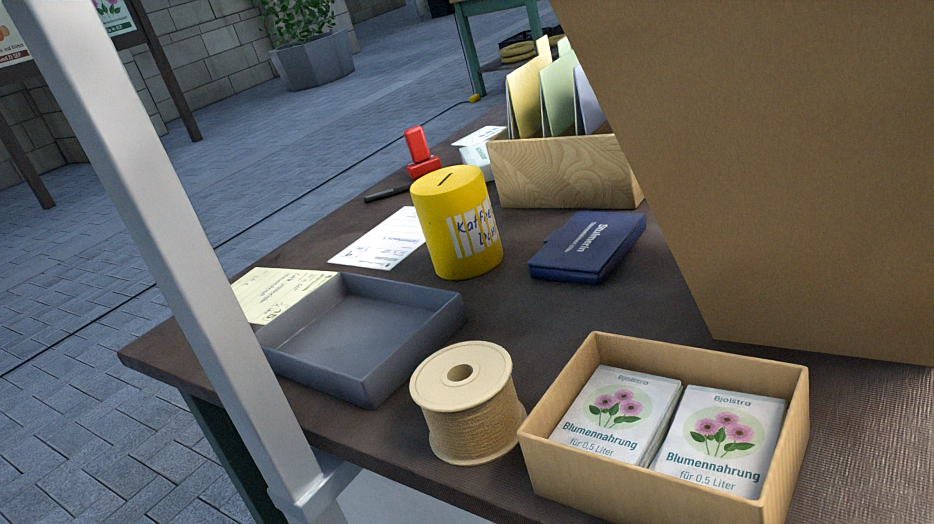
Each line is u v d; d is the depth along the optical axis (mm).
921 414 352
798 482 334
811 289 381
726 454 324
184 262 389
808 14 276
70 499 1910
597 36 331
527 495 373
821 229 349
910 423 348
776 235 366
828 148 315
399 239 758
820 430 360
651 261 569
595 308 527
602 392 390
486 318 557
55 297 3579
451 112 5013
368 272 703
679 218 391
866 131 300
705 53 310
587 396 390
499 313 558
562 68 698
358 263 728
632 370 411
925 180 303
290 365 533
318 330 609
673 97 335
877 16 265
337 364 547
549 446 339
